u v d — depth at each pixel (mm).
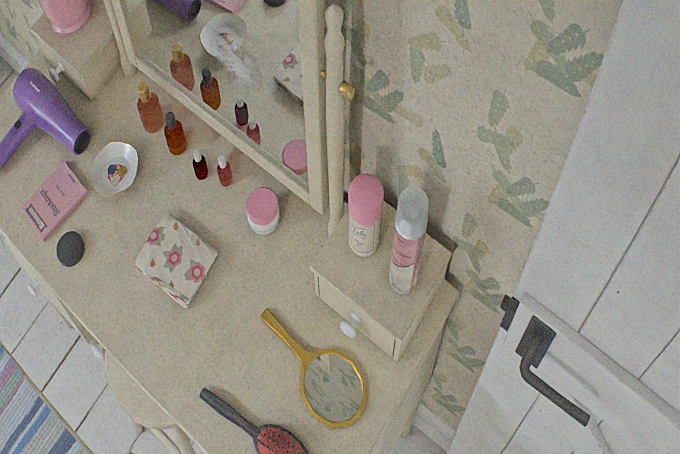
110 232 1313
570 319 939
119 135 1407
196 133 1410
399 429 1523
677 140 624
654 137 642
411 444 1924
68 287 1263
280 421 1172
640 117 640
